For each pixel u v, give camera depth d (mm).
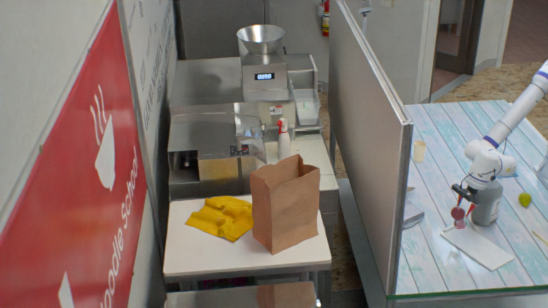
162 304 3140
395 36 5742
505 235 3034
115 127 2168
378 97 2614
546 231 3053
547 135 5579
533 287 2731
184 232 2749
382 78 2629
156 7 3716
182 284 2627
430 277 2786
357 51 3038
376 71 2674
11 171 1176
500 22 6728
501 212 3200
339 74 3664
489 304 3444
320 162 3358
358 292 3885
